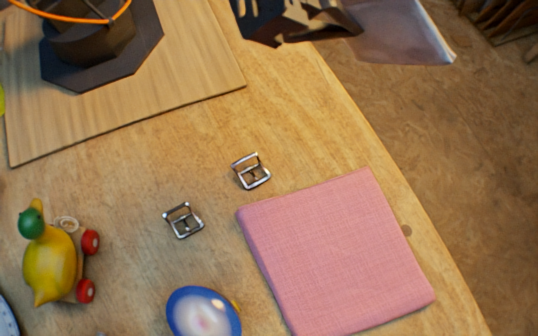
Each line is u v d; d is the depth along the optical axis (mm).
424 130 1473
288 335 443
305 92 541
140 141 518
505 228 1353
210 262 471
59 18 383
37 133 513
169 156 512
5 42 569
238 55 560
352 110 533
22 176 502
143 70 542
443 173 1420
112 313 448
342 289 456
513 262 1311
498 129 1479
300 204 488
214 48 553
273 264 464
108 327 441
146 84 535
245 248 477
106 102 527
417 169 1425
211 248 476
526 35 1626
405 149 1448
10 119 521
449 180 1412
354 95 1515
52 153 513
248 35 243
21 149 505
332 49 1581
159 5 582
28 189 496
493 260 1316
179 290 422
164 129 524
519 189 1401
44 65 539
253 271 468
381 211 484
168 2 583
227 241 479
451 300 454
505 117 1497
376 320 437
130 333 440
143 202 493
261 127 525
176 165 508
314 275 462
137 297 455
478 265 1312
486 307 1261
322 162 510
